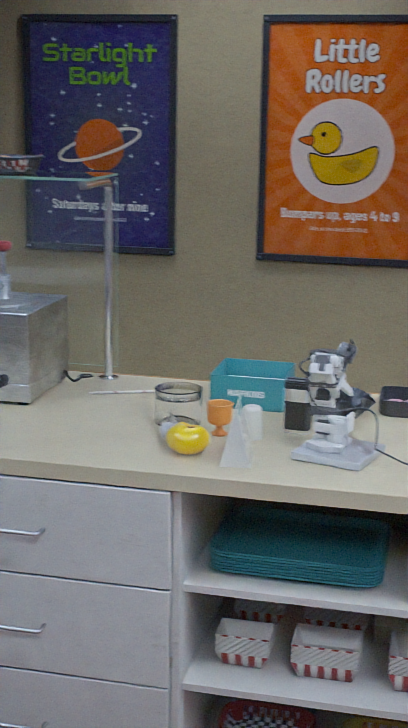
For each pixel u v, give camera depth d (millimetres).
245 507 2790
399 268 4345
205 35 4313
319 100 4258
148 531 2423
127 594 2471
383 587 2490
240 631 2674
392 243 4319
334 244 4372
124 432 2668
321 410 2511
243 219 4445
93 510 2442
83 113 4487
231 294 4528
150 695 2517
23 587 2529
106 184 3013
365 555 2548
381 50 4163
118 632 2498
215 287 4537
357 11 4161
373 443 2554
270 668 2620
